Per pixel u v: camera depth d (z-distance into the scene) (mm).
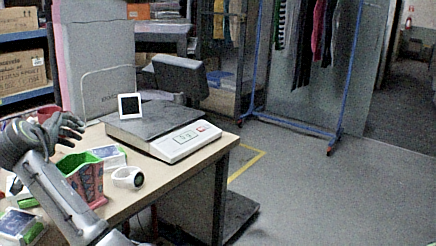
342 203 1999
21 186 537
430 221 1808
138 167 810
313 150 2732
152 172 791
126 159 845
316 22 2331
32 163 462
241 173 2320
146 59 2897
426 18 8749
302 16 2516
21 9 1683
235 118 3165
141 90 1909
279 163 2487
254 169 2382
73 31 903
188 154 875
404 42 9403
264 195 2066
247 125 3204
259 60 3233
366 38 2700
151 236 1650
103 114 1107
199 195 1176
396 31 6187
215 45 3323
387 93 4821
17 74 1793
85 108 1021
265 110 3667
